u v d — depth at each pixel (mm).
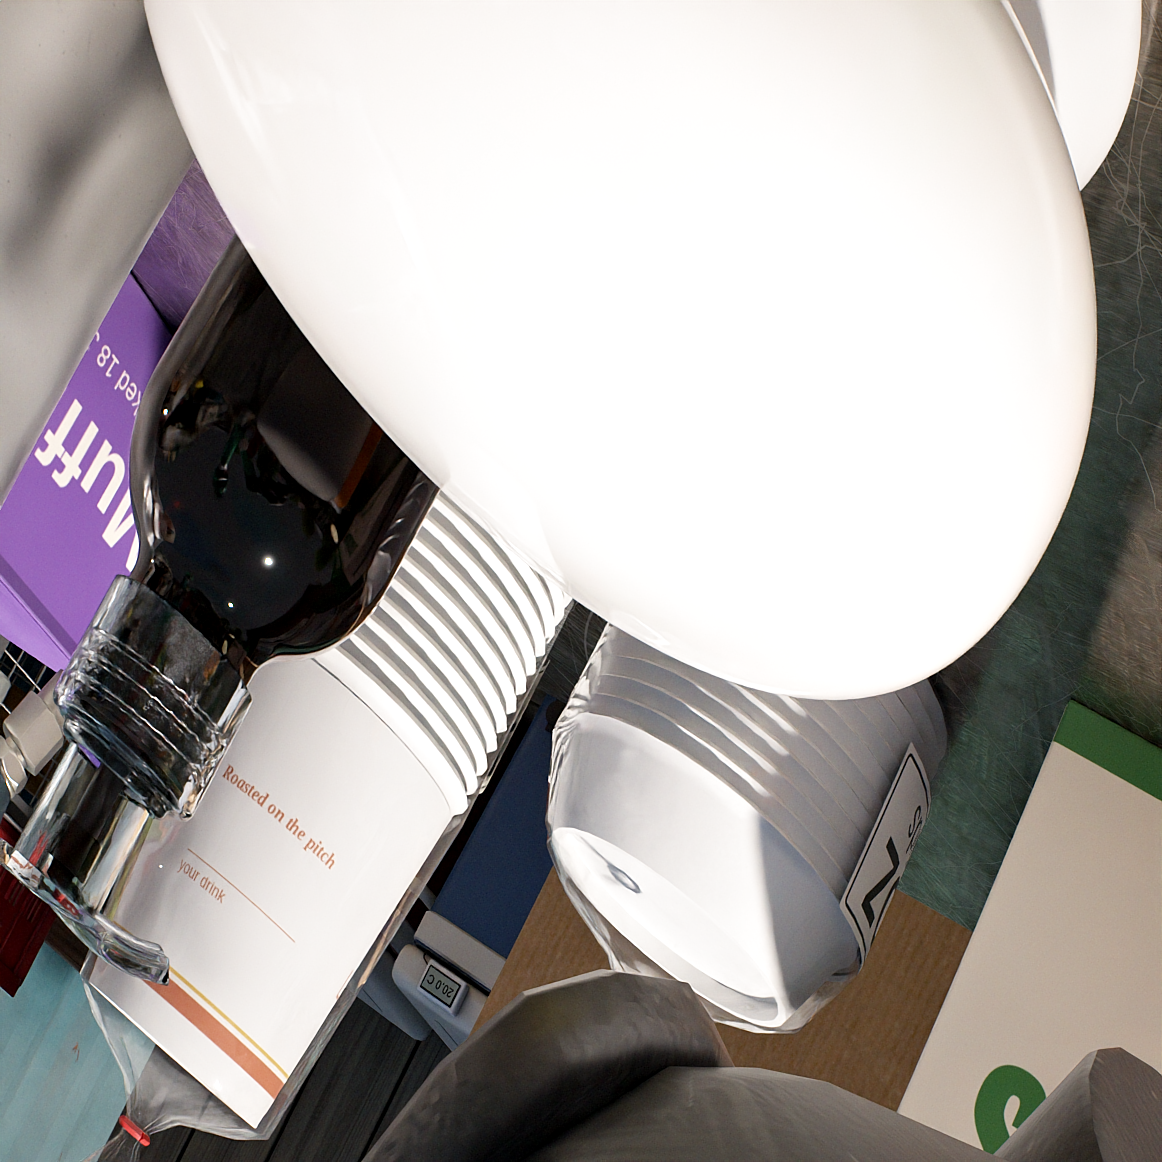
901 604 196
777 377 174
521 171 172
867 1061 893
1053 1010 329
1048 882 338
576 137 164
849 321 164
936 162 157
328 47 179
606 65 157
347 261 205
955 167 158
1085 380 183
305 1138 2502
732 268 166
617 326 179
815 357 169
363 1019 2539
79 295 366
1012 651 353
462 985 2003
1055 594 325
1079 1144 50
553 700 2128
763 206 159
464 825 2306
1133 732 344
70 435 518
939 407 171
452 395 208
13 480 379
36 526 517
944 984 891
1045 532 195
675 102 156
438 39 167
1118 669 330
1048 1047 327
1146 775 339
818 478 184
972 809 425
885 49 152
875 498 182
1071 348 177
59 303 360
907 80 154
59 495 521
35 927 2631
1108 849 337
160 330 534
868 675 216
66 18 342
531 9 157
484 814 2106
